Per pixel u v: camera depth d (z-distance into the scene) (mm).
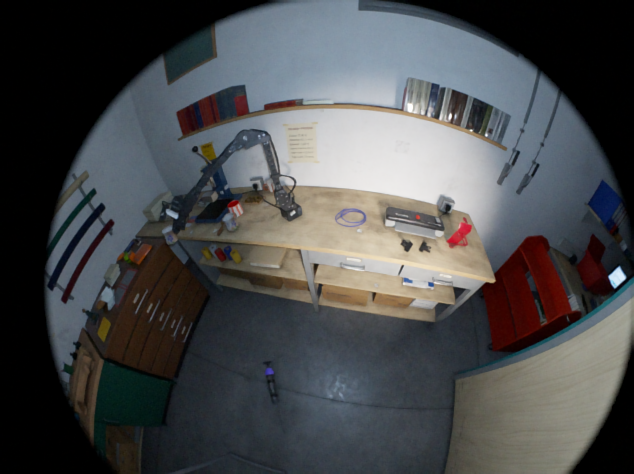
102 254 738
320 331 1590
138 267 864
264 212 1094
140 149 772
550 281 910
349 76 586
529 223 1018
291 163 1137
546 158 547
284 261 1360
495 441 605
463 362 1414
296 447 1059
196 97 599
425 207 1162
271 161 755
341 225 1015
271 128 905
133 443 586
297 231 986
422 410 1216
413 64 450
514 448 447
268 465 948
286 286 1610
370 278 1287
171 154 987
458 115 534
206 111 611
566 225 822
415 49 362
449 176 994
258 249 1334
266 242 946
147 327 916
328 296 1535
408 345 1524
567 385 325
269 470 923
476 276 853
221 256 1320
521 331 1088
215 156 1073
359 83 618
